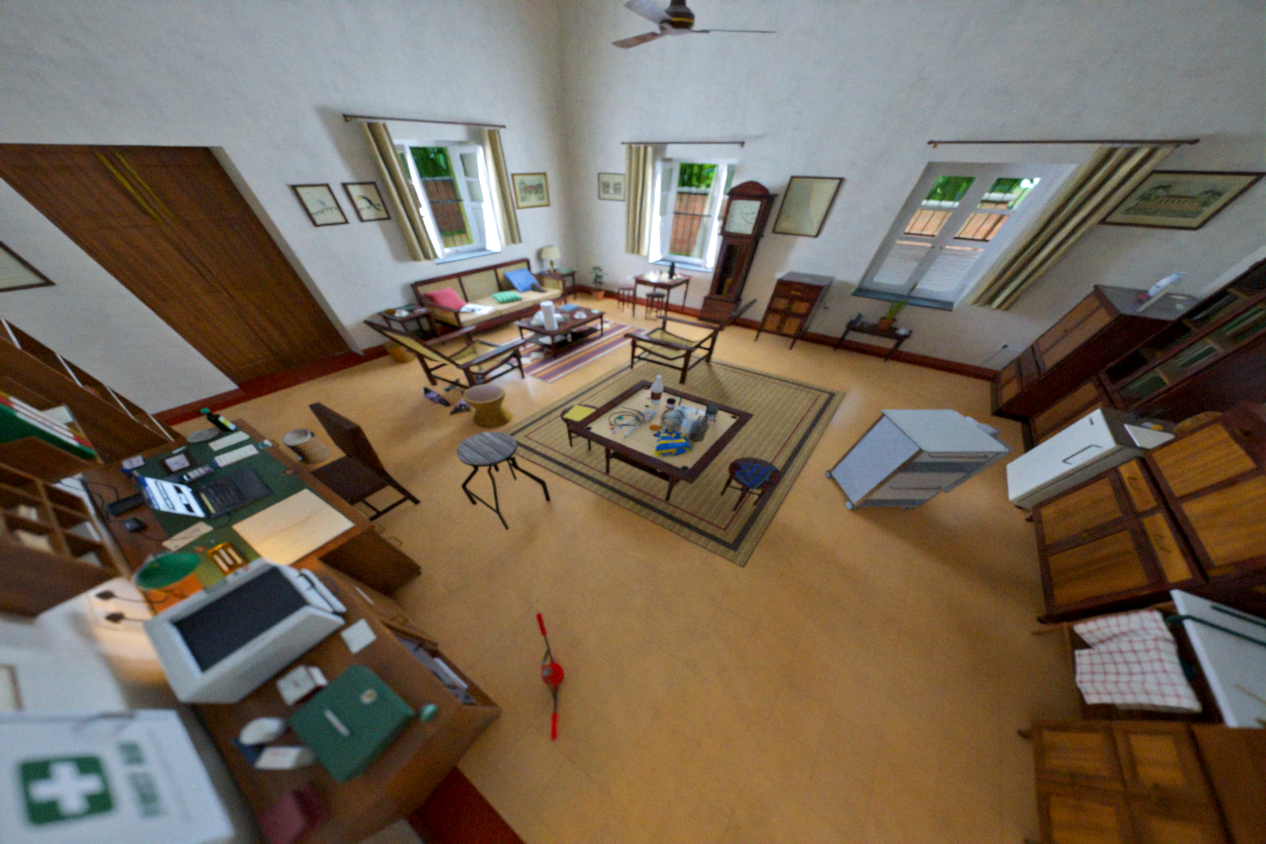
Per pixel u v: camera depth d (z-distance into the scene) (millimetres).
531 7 3817
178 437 2950
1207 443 1663
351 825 924
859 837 1321
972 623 1934
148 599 1373
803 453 3020
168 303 3153
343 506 1702
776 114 3638
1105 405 2554
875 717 1605
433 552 2244
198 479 1821
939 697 1667
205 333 3429
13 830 472
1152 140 2586
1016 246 3271
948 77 2936
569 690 1674
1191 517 1536
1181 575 1446
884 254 4159
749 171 4075
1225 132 2479
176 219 2949
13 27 2002
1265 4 2158
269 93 2796
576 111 4634
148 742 704
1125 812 1102
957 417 2168
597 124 4603
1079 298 3364
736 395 3741
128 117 2402
